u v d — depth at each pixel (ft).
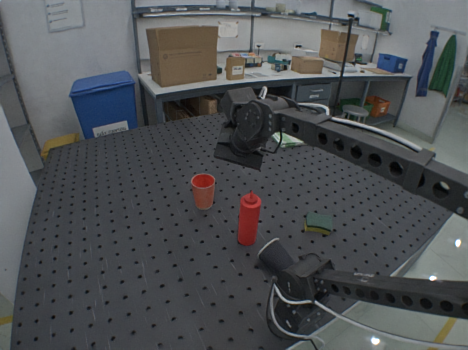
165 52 4.962
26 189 3.062
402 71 9.596
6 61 4.802
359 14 8.970
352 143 0.904
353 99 10.357
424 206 2.767
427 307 0.753
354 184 3.167
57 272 1.952
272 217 2.710
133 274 2.030
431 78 8.862
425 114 9.661
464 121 13.368
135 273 2.040
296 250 2.291
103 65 6.241
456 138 10.620
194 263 2.165
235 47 7.669
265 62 8.295
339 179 3.259
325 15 8.634
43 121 6.149
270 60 7.998
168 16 6.193
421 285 0.787
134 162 3.531
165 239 2.395
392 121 11.440
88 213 2.628
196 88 5.296
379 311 3.798
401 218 2.604
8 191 2.775
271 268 2.040
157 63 5.193
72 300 1.748
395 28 9.583
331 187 3.110
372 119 10.217
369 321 3.664
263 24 7.618
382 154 0.797
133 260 2.154
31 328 1.474
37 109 5.889
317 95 7.207
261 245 2.349
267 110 1.242
